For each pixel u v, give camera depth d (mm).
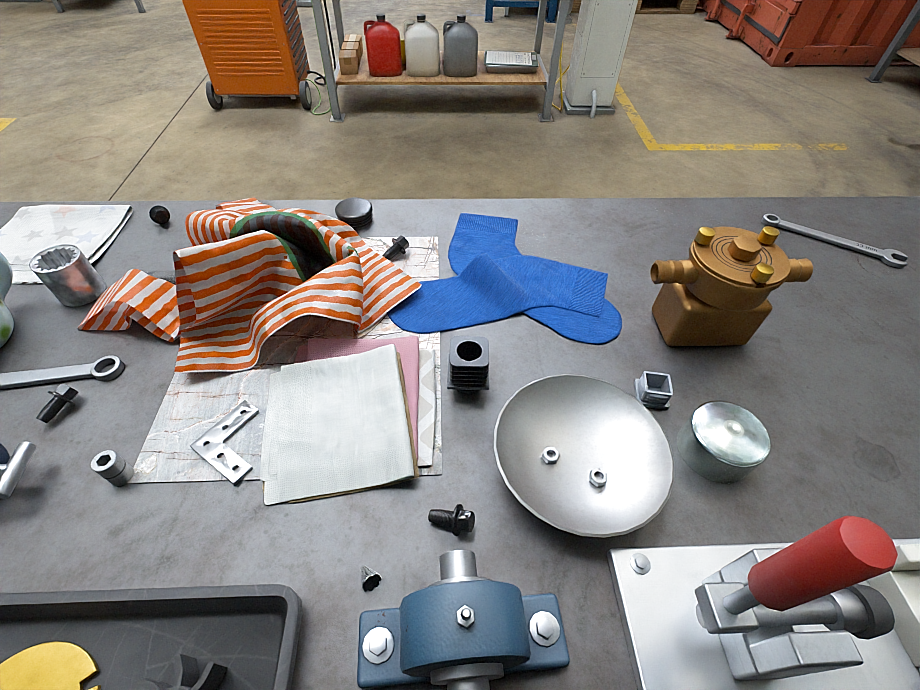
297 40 2735
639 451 399
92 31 3711
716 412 406
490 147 2609
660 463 383
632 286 564
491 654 255
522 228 635
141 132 2656
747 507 391
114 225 614
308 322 515
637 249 609
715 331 482
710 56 3574
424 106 2932
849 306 547
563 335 508
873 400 462
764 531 378
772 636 292
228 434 420
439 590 274
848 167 2530
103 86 3047
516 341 504
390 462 393
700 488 401
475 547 366
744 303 437
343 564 357
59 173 2365
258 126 2725
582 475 391
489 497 393
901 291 565
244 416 432
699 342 495
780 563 210
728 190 2363
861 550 174
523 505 389
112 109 2836
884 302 553
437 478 403
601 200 681
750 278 419
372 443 404
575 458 400
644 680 303
